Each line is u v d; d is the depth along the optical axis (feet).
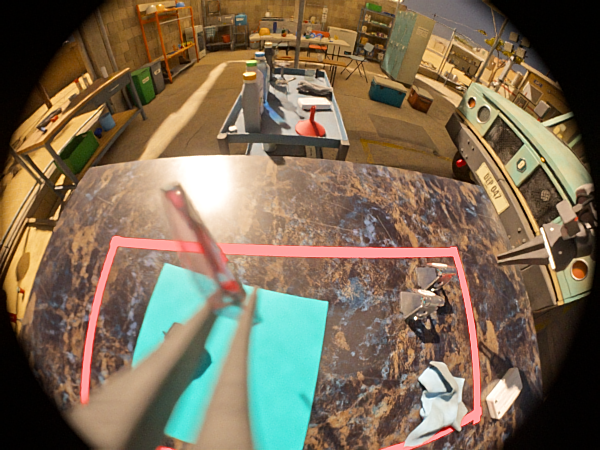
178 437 0.733
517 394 0.783
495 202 3.350
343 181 1.883
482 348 1.124
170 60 10.644
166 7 7.334
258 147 4.002
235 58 12.939
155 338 1.051
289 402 0.956
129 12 4.920
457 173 6.192
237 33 13.226
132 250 1.353
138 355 0.967
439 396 0.921
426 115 9.839
